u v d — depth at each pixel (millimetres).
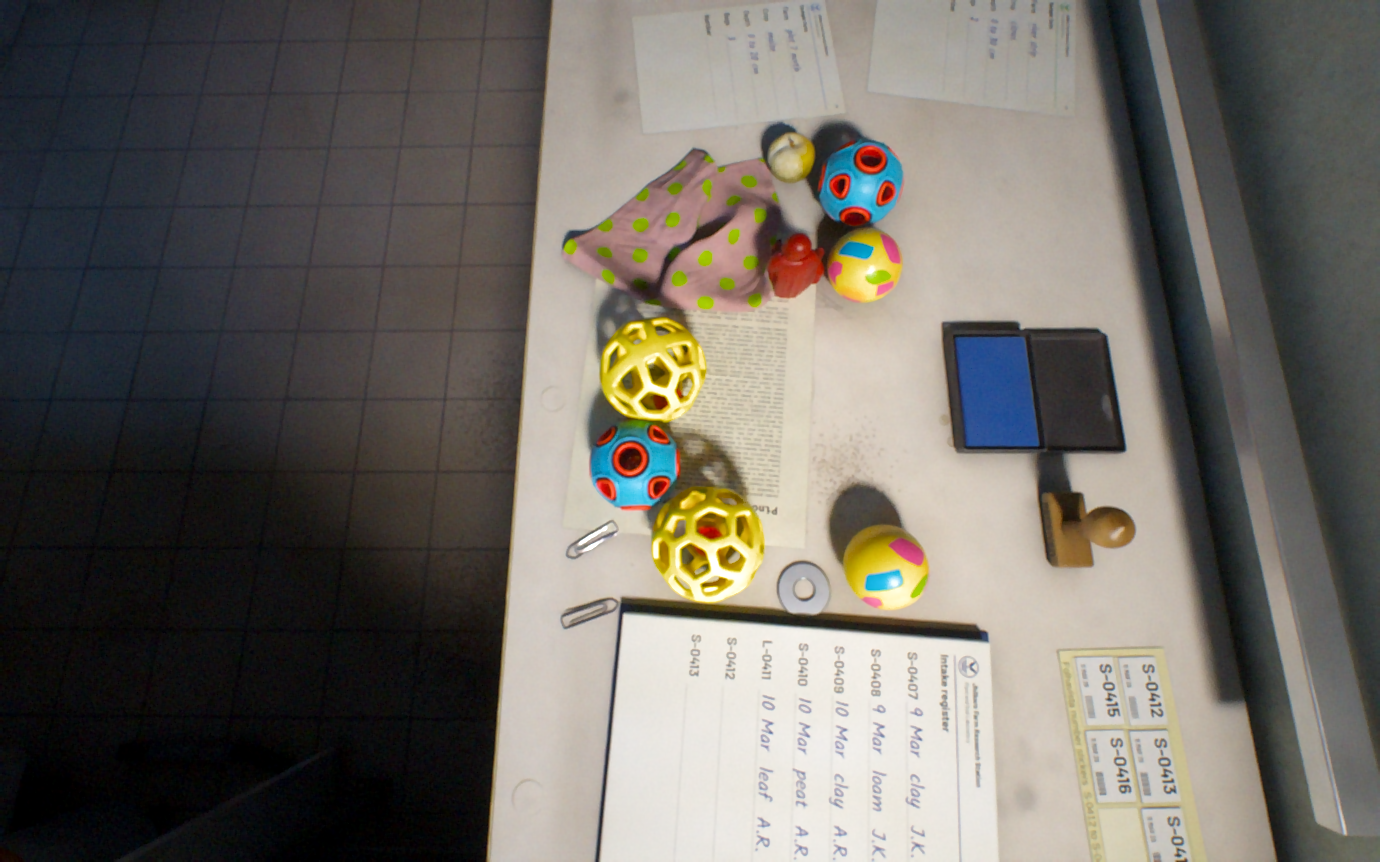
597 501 497
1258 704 452
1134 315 527
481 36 1718
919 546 434
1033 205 555
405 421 1449
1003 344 508
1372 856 375
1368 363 377
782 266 483
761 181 565
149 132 1663
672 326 460
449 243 1562
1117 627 466
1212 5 492
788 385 517
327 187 1610
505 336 1496
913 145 572
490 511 1393
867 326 530
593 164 575
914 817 424
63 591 1370
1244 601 464
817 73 593
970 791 427
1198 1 506
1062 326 526
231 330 1517
